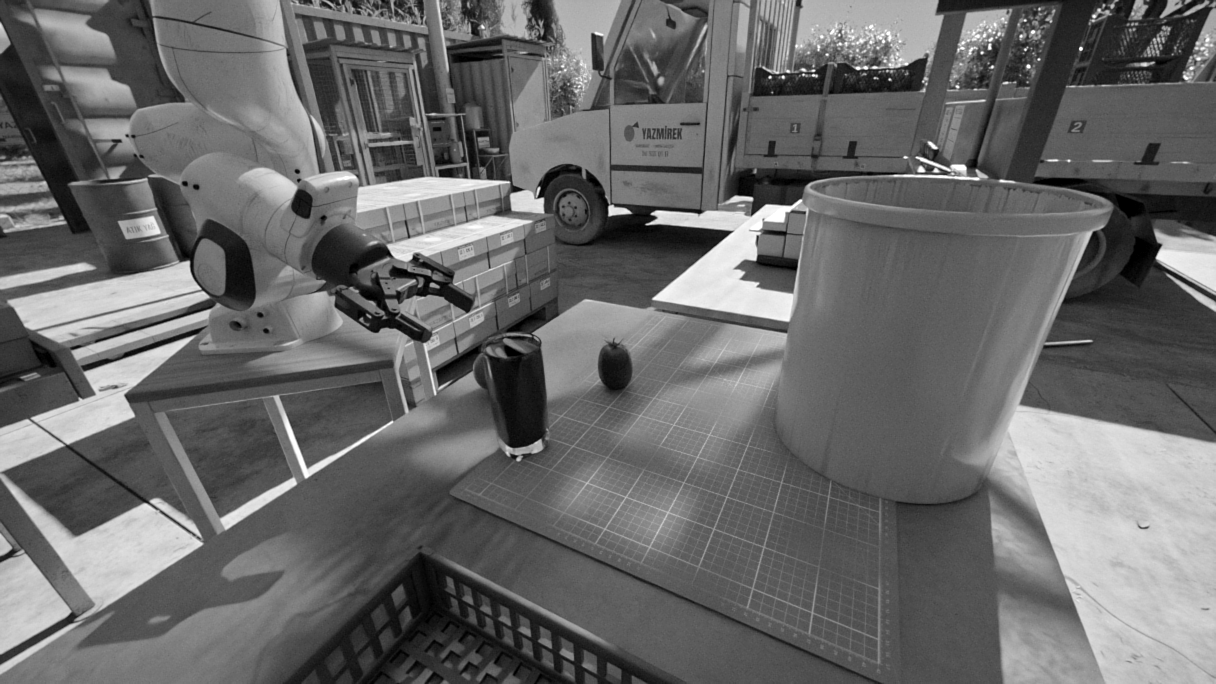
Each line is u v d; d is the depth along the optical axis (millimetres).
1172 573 1338
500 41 7610
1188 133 2594
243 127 537
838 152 3389
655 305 1141
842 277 466
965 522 487
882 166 3302
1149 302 3150
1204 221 3068
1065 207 475
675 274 3880
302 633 395
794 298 562
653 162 4078
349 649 338
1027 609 402
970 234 382
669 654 374
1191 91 2534
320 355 802
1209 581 1314
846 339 479
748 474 554
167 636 394
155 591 432
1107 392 2181
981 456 488
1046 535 471
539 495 529
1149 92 2603
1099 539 1447
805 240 524
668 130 3913
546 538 479
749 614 400
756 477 549
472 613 408
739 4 3344
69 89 4284
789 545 462
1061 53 559
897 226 407
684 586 424
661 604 412
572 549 466
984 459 494
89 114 4494
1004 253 388
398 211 2234
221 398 738
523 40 7671
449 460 590
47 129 5449
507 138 8012
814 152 3457
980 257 392
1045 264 394
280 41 514
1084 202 450
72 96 4307
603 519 496
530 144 4567
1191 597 1272
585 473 560
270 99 520
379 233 2172
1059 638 380
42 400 1138
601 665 322
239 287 555
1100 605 1257
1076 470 1721
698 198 4021
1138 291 3340
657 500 519
